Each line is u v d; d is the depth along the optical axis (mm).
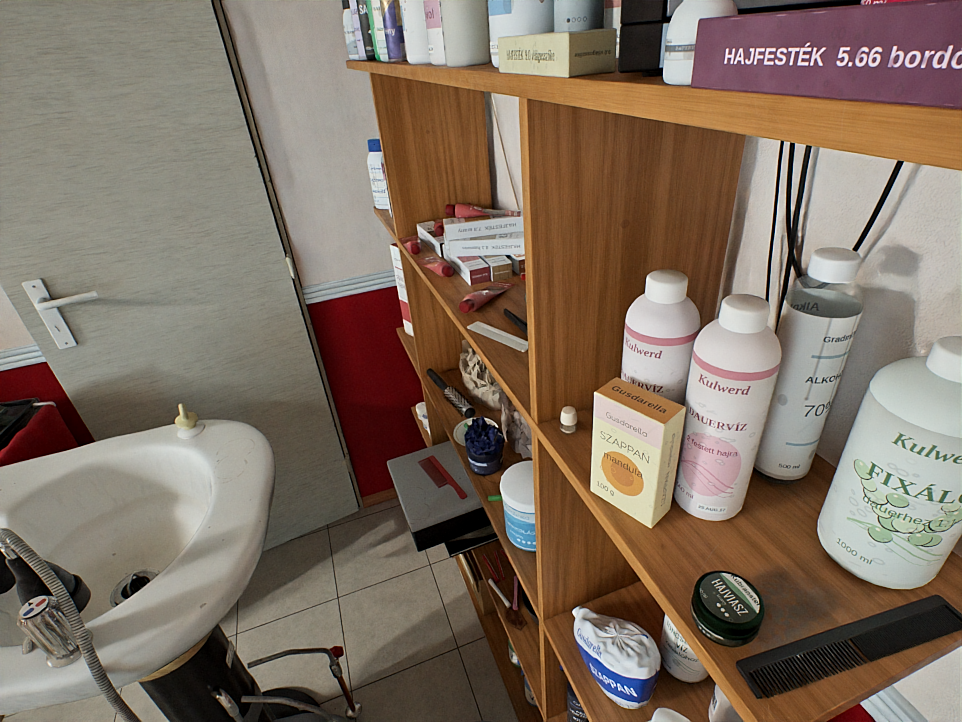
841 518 433
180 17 1219
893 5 176
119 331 1440
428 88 1147
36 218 1252
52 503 1014
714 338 418
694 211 572
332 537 2041
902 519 390
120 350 1462
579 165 498
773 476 523
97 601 978
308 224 1573
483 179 1286
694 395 447
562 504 731
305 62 1379
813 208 520
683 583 446
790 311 448
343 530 2066
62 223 1280
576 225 528
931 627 399
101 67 1192
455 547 1373
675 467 483
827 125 209
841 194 490
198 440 1087
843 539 435
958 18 161
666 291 452
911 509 383
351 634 1699
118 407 1525
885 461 383
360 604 1788
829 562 453
